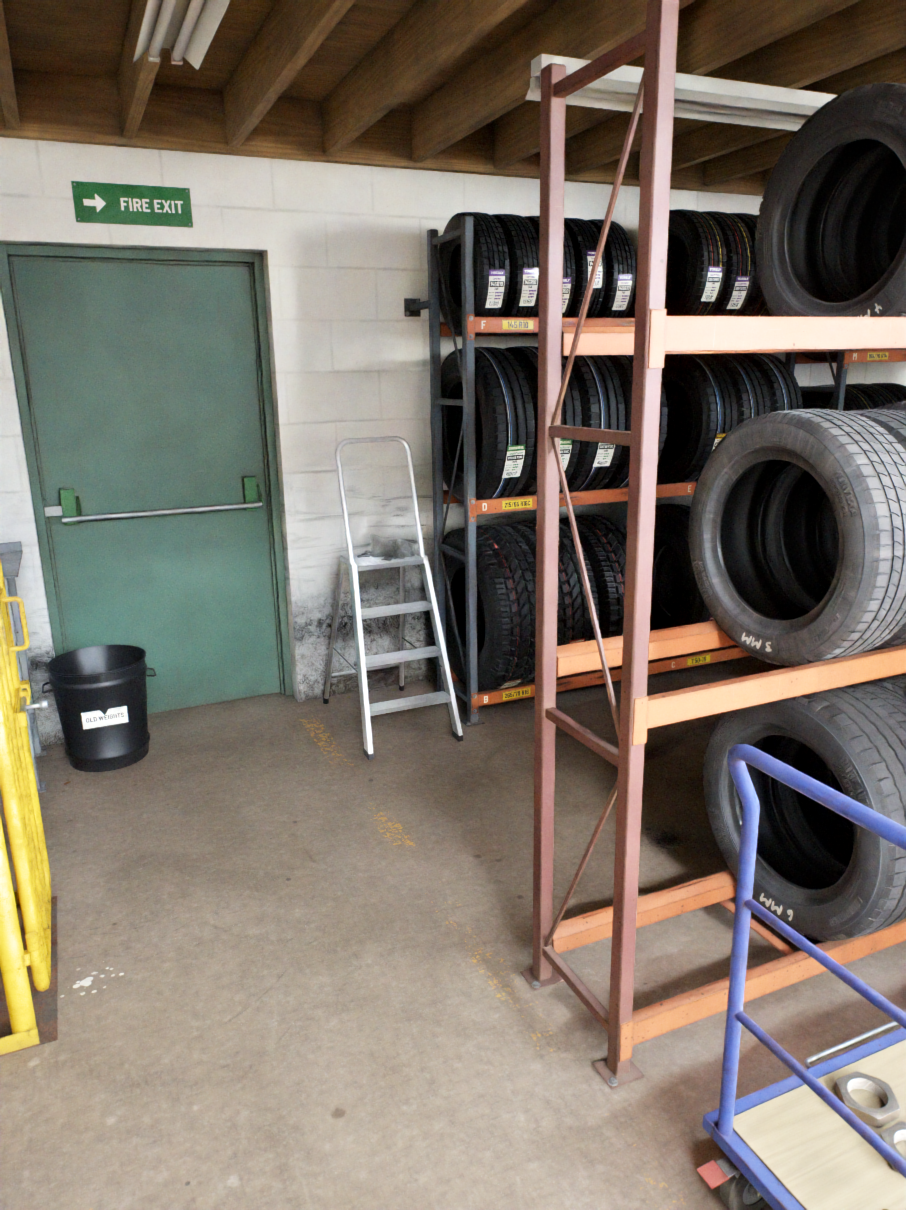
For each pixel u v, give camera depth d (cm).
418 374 409.6
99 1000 223.9
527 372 362.6
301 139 360.1
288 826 307.8
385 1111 188.6
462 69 325.4
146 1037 211.1
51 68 316.1
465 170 391.1
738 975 150.8
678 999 200.5
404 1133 183.1
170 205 350.1
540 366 187.4
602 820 190.0
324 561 412.4
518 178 406.9
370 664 361.4
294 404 389.2
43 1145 182.1
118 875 279.8
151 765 358.3
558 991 223.8
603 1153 177.5
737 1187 159.9
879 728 208.3
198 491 396.1
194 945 244.7
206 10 201.8
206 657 415.8
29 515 356.0
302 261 376.2
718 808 248.5
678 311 393.6
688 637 218.7
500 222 351.5
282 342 380.8
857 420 189.4
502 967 233.1
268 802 325.3
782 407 407.3
